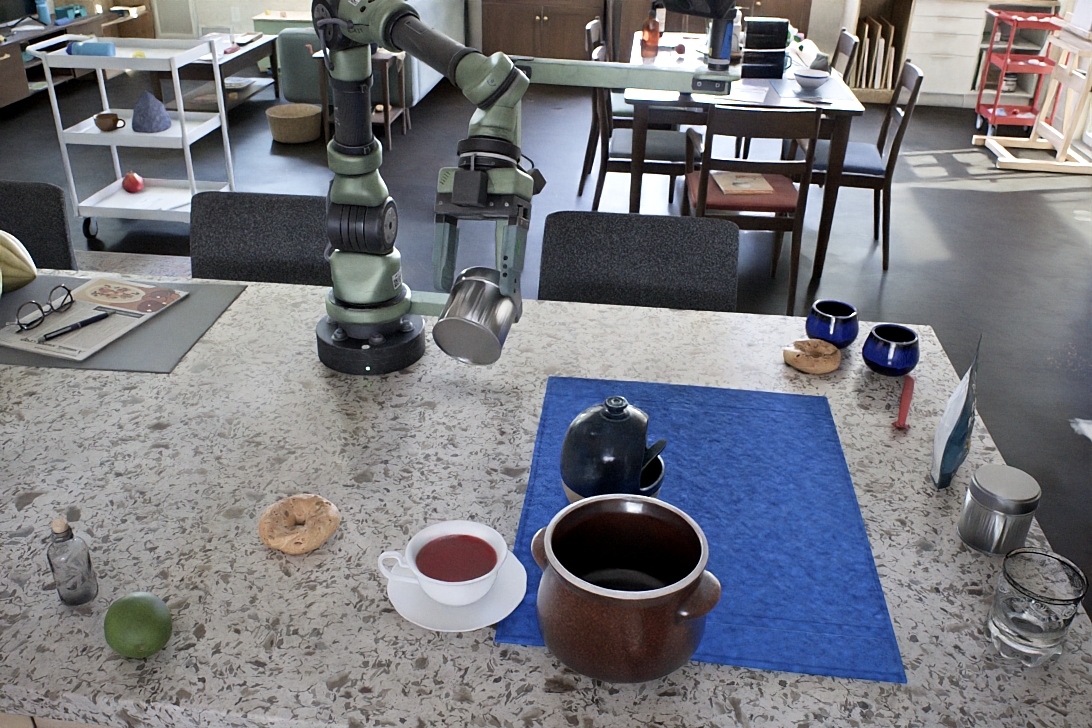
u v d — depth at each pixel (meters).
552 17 7.166
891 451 1.305
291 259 1.952
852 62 4.569
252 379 1.437
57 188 1.945
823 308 1.598
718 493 1.204
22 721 0.963
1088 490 2.789
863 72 7.007
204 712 0.888
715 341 1.585
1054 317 3.848
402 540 1.114
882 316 3.815
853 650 0.970
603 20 7.161
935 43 6.824
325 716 0.886
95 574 1.047
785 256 4.355
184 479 1.209
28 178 5.119
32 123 6.117
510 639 0.974
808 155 3.420
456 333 1.022
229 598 1.021
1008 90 6.982
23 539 1.096
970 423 1.200
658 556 1.019
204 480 1.208
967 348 3.584
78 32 6.706
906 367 1.467
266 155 5.567
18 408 1.348
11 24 6.577
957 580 1.074
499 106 1.018
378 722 0.881
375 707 0.897
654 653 0.890
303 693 0.909
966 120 6.729
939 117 6.782
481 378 1.457
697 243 1.855
